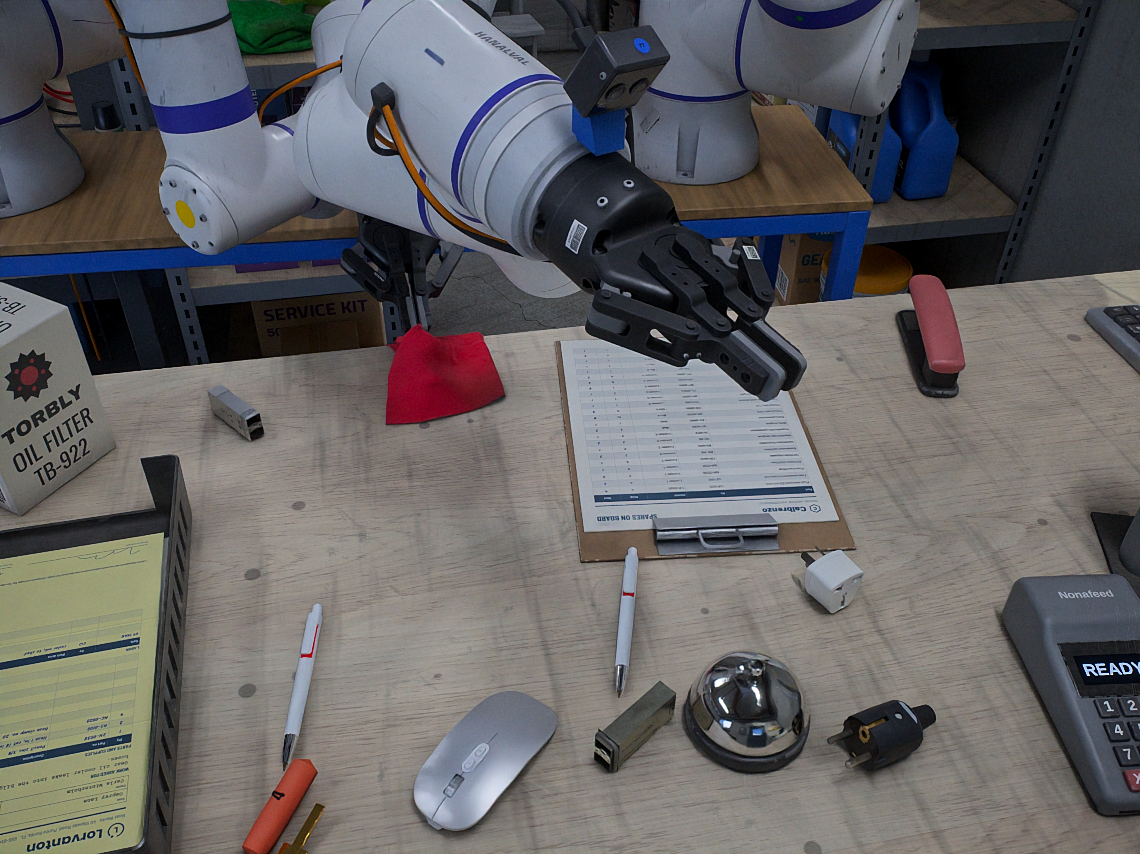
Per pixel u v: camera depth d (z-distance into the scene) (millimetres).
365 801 661
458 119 608
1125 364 1052
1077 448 946
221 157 1021
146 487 889
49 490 876
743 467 912
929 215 2279
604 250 577
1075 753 682
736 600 797
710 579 814
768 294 574
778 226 1359
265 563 821
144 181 1365
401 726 705
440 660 749
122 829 636
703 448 932
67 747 681
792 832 649
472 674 740
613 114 577
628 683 736
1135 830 653
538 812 657
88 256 1255
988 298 1147
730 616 784
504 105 598
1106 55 2005
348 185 802
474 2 792
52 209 1300
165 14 942
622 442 937
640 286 560
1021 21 2004
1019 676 745
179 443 935
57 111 2389
